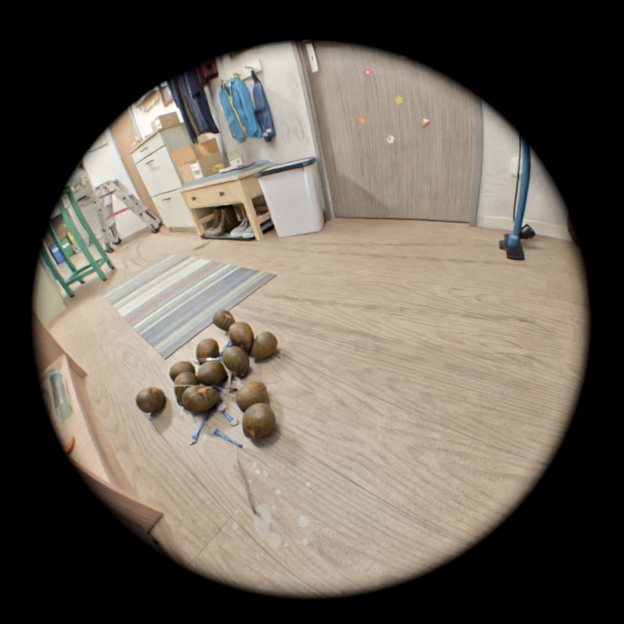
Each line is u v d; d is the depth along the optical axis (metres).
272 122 1.408
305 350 0.751
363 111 1.146
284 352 0.764
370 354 0.684
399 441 0.487
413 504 0.393
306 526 0.402
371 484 0.436
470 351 0.614
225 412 0.629
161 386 0.762
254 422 0.509
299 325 0.852
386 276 0.974
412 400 0.551
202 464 0.533
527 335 0.604
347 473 0.462
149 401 0.638
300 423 0.568
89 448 0.455
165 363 0.850
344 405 0.580
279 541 0.390
